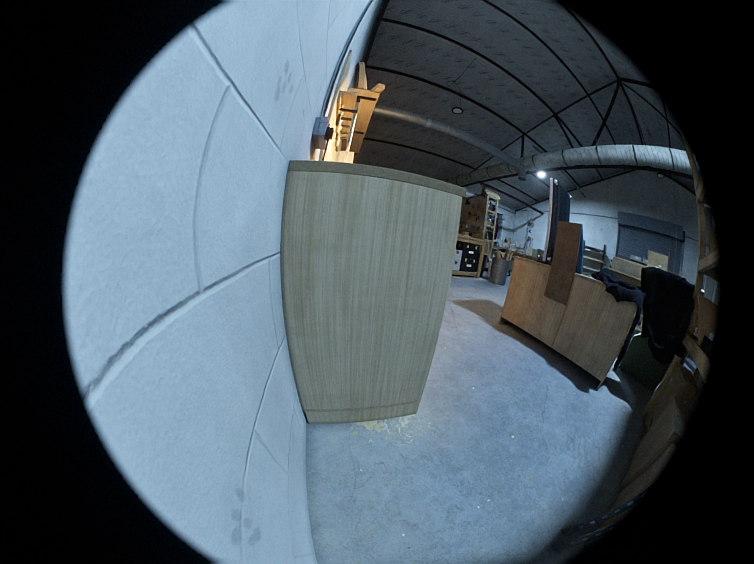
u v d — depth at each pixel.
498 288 3.400
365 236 0.458
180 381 0.076
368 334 0.539
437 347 1.291
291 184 0.371
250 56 0.056
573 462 0.292
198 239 0.115
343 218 0.431
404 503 0.322
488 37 1.001
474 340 1.415
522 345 1.342
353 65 0.988
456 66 2.024
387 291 0.516
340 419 0.621
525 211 8.263
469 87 2.564
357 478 0.404
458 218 0.510
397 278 0.513
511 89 2.209
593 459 0.238
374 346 0.556
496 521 0.196
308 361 0.513
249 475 0.117
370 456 0.500
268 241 0.323
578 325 0.929
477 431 0.612
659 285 0.338
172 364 0.072
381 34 1.341
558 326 1.108
